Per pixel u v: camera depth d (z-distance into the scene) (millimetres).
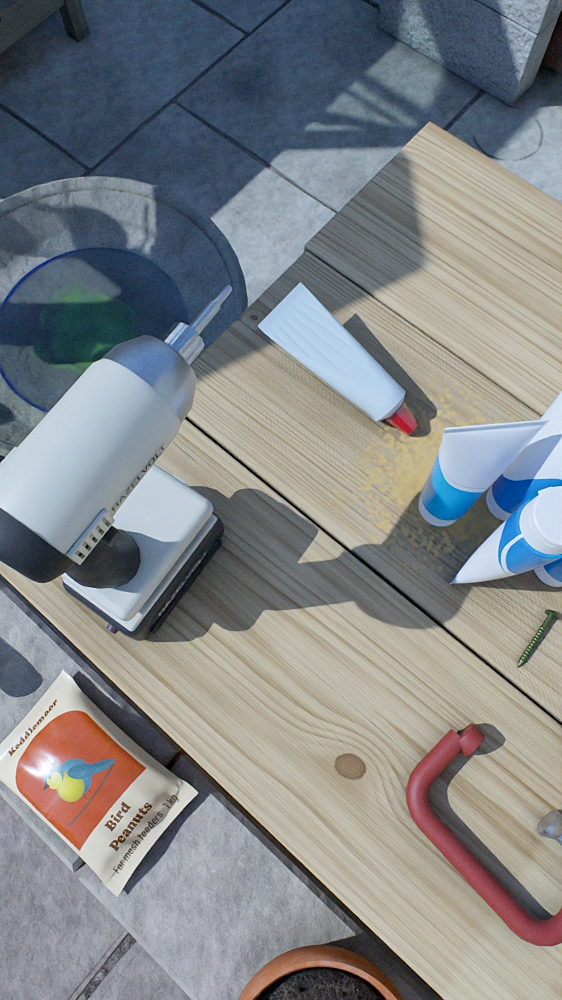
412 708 510
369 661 521
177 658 525
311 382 595
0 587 750
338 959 519
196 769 695
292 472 570
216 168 1697
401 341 606
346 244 639
